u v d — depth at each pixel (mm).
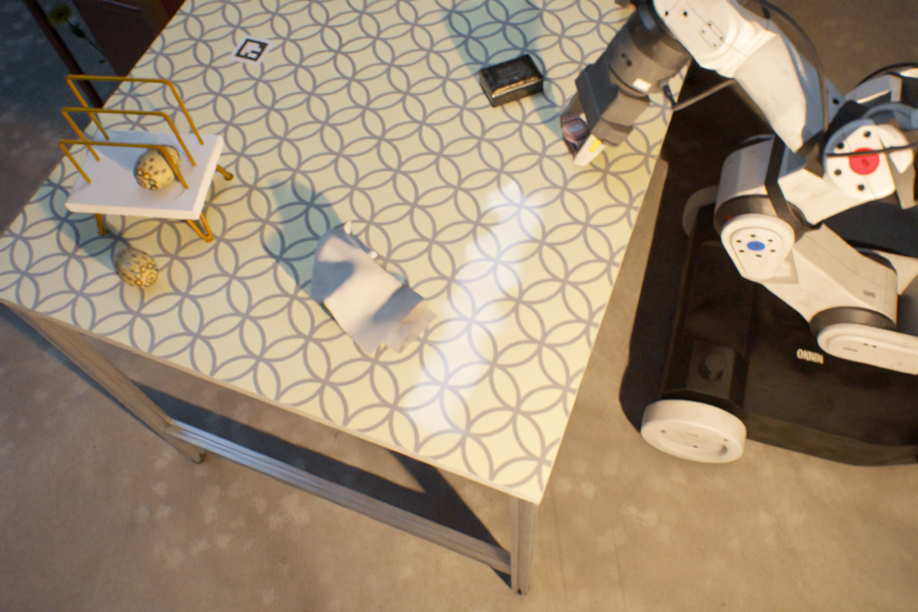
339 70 1182
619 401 1721
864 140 758
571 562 1563
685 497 1611
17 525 1672
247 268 1017
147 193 991
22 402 1814
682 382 1516
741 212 1250
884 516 1568
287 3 1263
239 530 1636
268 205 1065
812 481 1610
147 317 991
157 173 960
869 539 1548
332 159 1098
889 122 744
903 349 1400
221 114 1153
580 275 980
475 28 1207
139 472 1713
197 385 1806
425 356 939
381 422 902
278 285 1002
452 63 1173
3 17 2482
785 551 1547
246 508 1658
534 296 970
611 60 932
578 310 956
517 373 921
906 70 1108
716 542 1564
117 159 1022
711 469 1636
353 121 1130
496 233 1019
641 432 1596
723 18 810
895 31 2205
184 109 967
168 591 1585
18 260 1048
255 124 1139
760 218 1229
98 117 1166
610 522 1596
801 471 1622
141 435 1755
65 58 1816
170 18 1481
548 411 895
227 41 1228
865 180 769
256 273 1013
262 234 1042
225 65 1203
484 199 1047
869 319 1405
